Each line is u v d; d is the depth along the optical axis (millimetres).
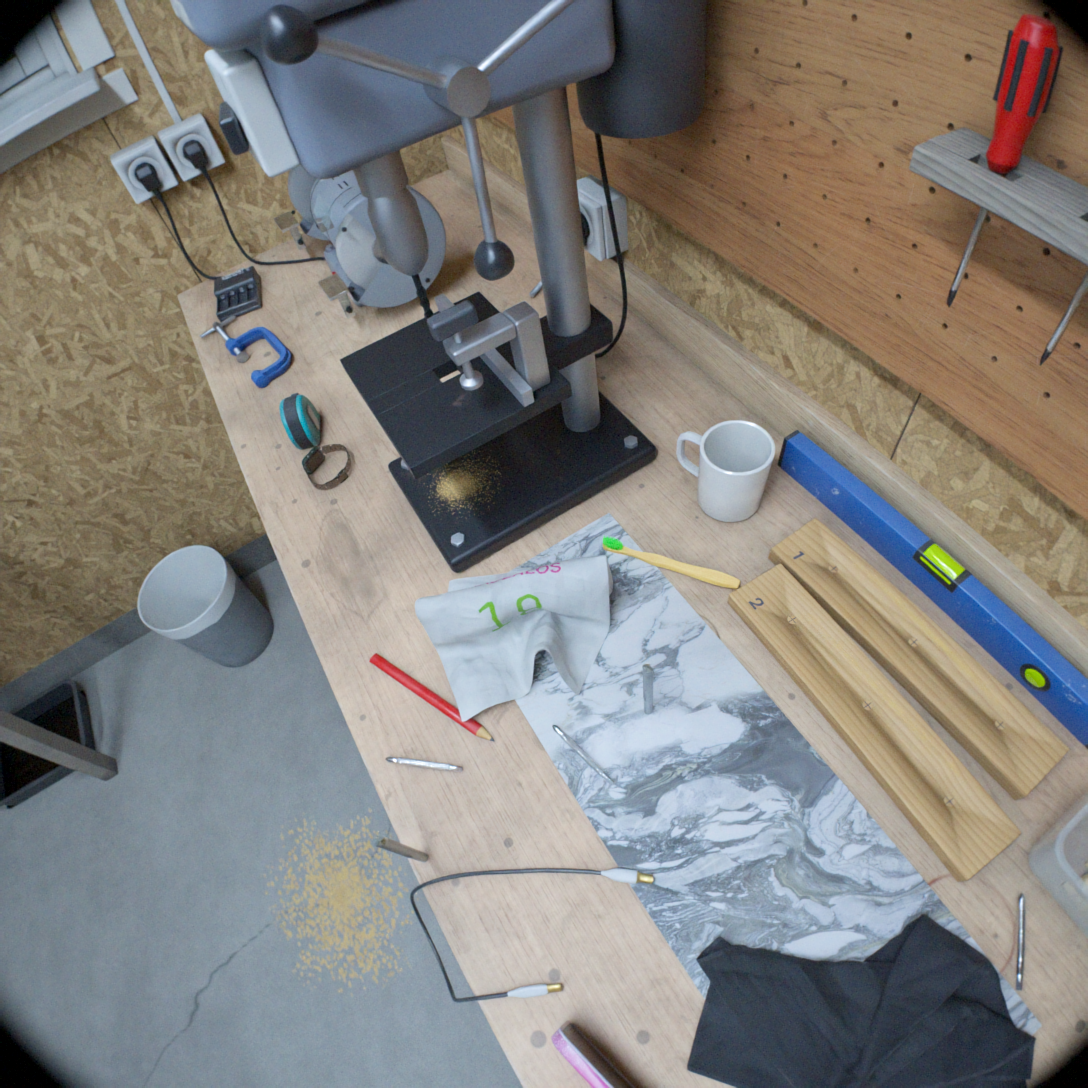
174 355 1346
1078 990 445
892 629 629
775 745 602
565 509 779
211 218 1194
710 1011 489
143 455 1467
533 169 539
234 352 1051
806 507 746
